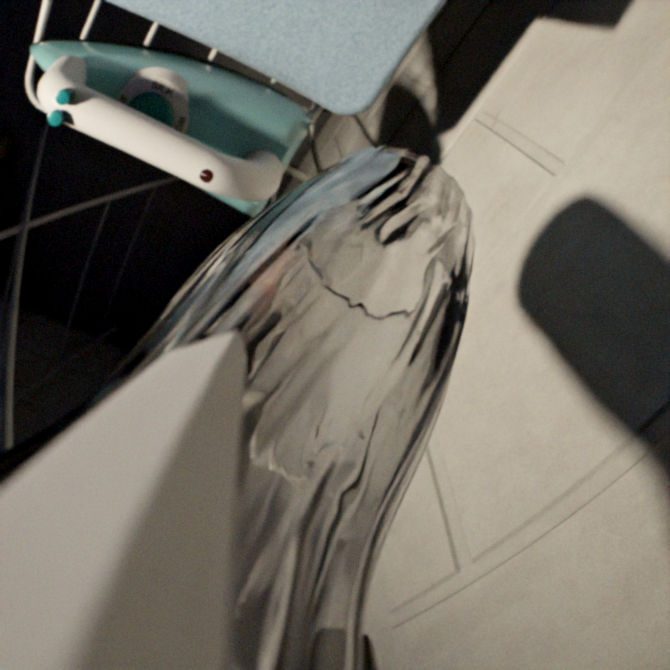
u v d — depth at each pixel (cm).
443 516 30.6
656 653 14.7
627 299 23.8
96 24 99.8
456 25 64.8
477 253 38.9
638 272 23.6
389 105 77.8
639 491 19.0
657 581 16.2
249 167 34.0
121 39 103.5
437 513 31.1
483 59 51.7
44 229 133.9
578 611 18.9
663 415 19.6
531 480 25.4
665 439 18.8
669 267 21.7
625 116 27.8
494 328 33.5
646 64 27.2
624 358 22.8
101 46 35.0
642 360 21.7
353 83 40.2
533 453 26.1
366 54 38.5
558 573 21.0
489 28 53.5
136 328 159.7
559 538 22.0
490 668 21.5
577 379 25.2
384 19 36.6
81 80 31.1
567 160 32.5
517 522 24.9
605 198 27.7
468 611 24.9
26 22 96.1
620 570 18.1
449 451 32.7
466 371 34.5
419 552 30.9
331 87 40.3
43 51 32.9
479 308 36.0
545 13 42.0
